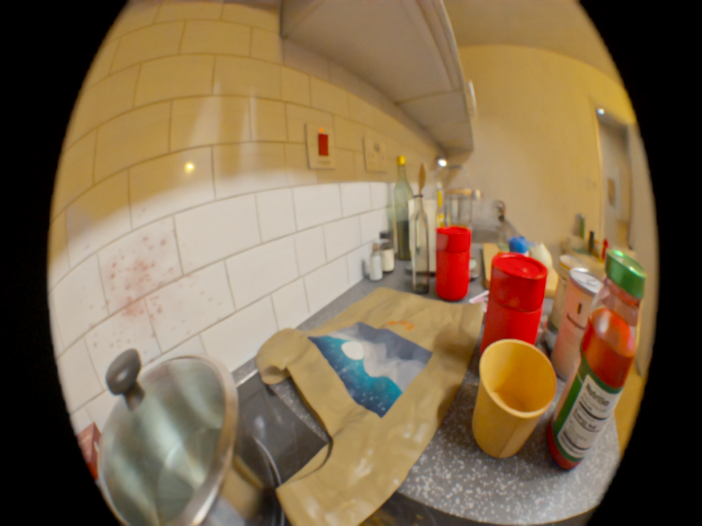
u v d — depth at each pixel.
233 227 0.272
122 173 0.101
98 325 0.073
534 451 0.089
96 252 0.073
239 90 0.237
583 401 0.050
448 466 0.126
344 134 0.472
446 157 1.750
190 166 0.198
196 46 0.144
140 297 0.146
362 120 0.532
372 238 0.617
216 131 0.222
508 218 1.480
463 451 0.133
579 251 0.789
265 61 0.261
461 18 0.849
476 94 1.339
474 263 0.496
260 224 0.313
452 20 0.911
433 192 0.949
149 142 0.131
